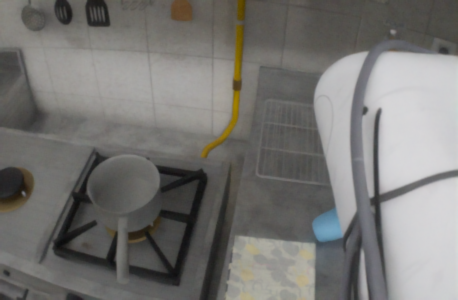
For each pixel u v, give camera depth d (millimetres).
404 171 184
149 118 1350
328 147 248
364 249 160
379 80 222
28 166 1006
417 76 218
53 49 1198
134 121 1373
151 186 903
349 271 196
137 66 1200
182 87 1231
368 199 171
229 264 779
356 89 212
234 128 1314
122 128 1356
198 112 1293
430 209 167
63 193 934
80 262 811
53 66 1251
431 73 220
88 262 813
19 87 1258
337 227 773
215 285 957
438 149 182
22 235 847
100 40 1149
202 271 801
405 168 184
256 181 940
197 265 824
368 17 941
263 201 898
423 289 152
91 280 782
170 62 1170
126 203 865
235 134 1332
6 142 1072
